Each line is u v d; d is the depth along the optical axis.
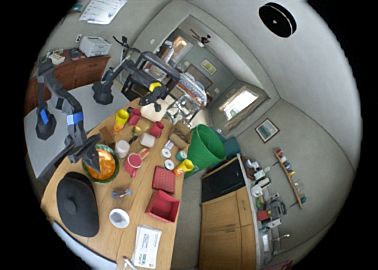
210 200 1.368
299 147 1.124
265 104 2.188
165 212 0.465
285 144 1.415
